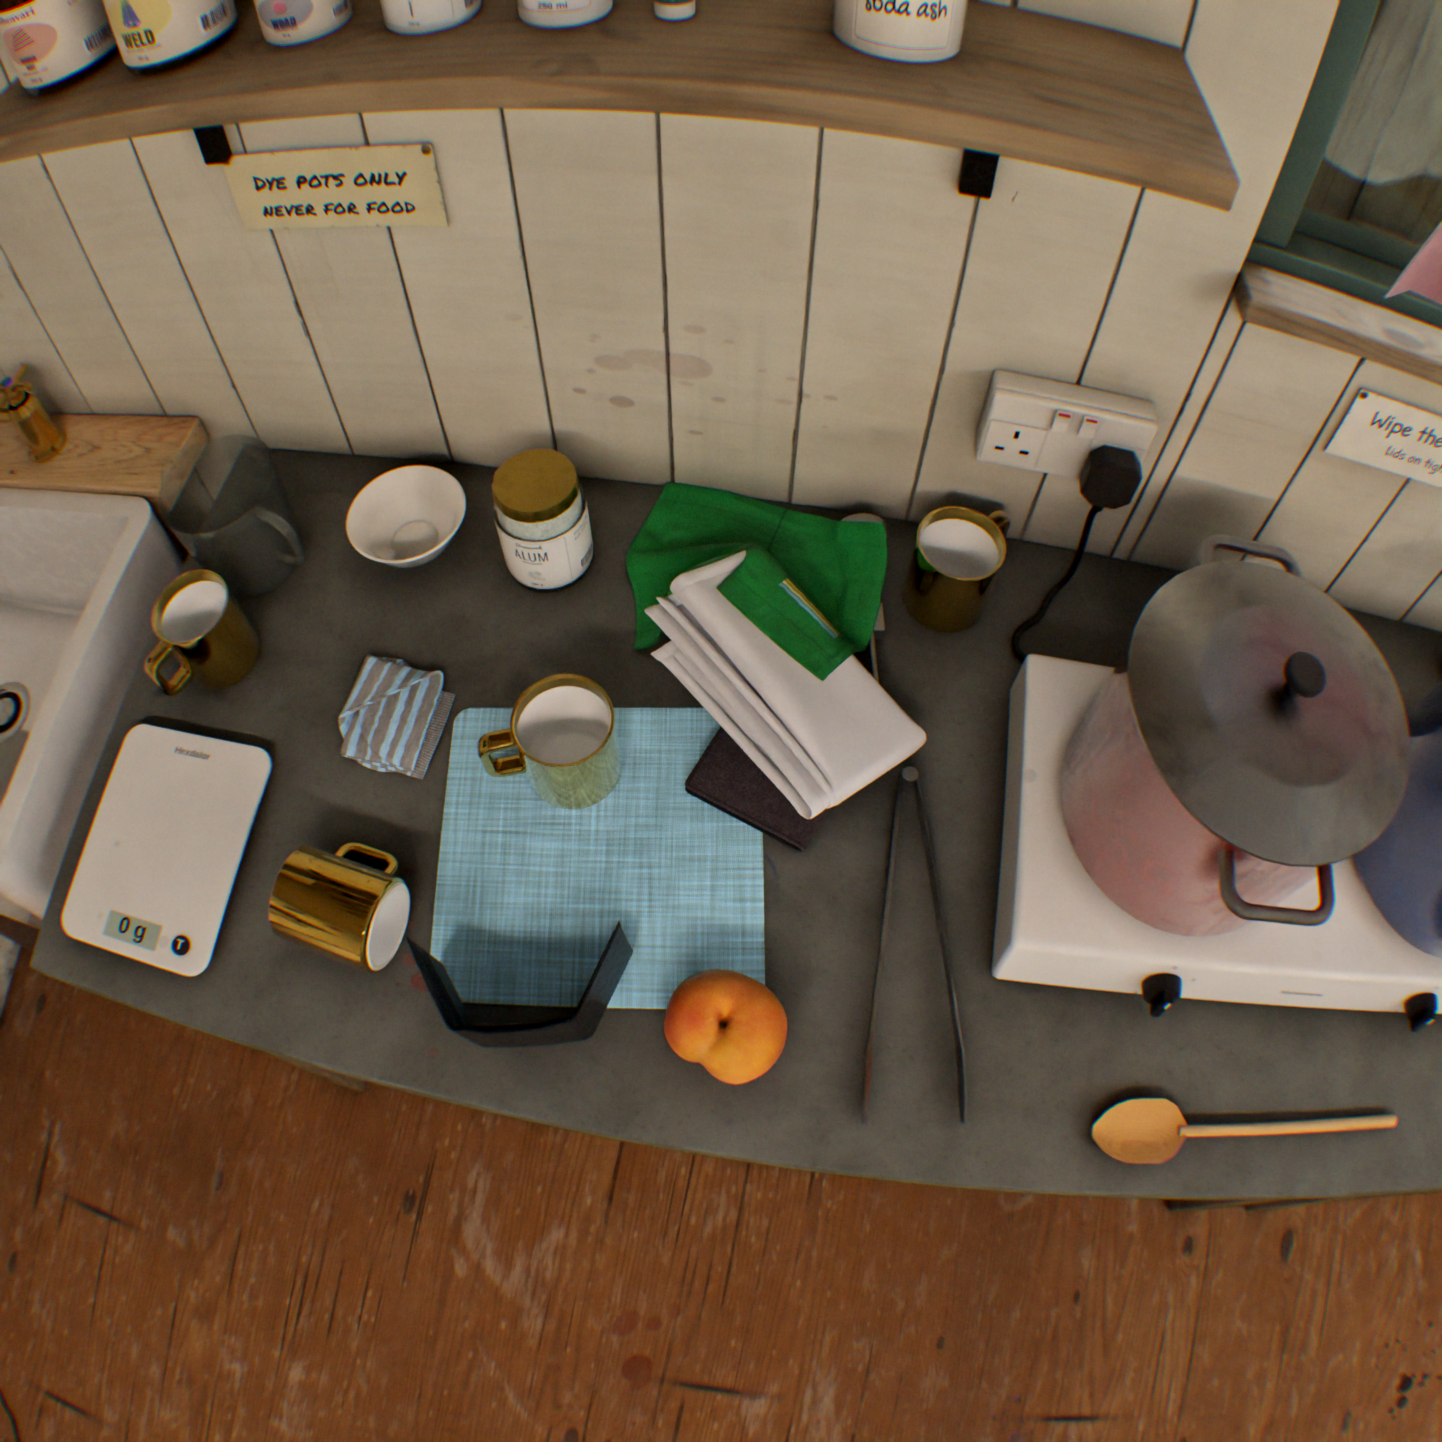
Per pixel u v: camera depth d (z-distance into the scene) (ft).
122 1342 4.358
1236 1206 4.661
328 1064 2.580
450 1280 4.658
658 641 3.167
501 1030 2.286
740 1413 4.315
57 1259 4.558
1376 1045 2.488
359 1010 2.652
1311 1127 2.359
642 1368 4.442
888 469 3.181
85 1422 4.080
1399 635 3.147
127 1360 4.308
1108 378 2.641
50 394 3.455
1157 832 2.121
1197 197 1.499
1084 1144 2.438
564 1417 4.310
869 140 2.156
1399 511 2.732
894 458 3.131
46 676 3.889
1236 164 1.928
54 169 2.440
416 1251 4.727
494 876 2.824
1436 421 2.359
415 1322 4.541
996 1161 2.433
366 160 2.394
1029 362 2.665
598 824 2.891
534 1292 4.636
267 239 2.690
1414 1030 2.389
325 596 3.275
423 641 3.185
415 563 3.180
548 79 1.565
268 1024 2.628
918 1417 4.260
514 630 3.196
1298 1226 4.558
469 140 2.326
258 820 2.913
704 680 2.905
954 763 2.962
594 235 2.565
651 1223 4.811
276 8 1.624
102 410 3.515
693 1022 2.403
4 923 4.659
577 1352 4.483
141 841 2.818
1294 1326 4.273
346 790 2.955
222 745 2.963
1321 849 1.893
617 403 3.143
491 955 2.719
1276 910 1.885
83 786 3.128
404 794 2.947
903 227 2.366
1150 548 3.223
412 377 3.171
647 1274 4.683
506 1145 5.005
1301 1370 4.133
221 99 1.633
